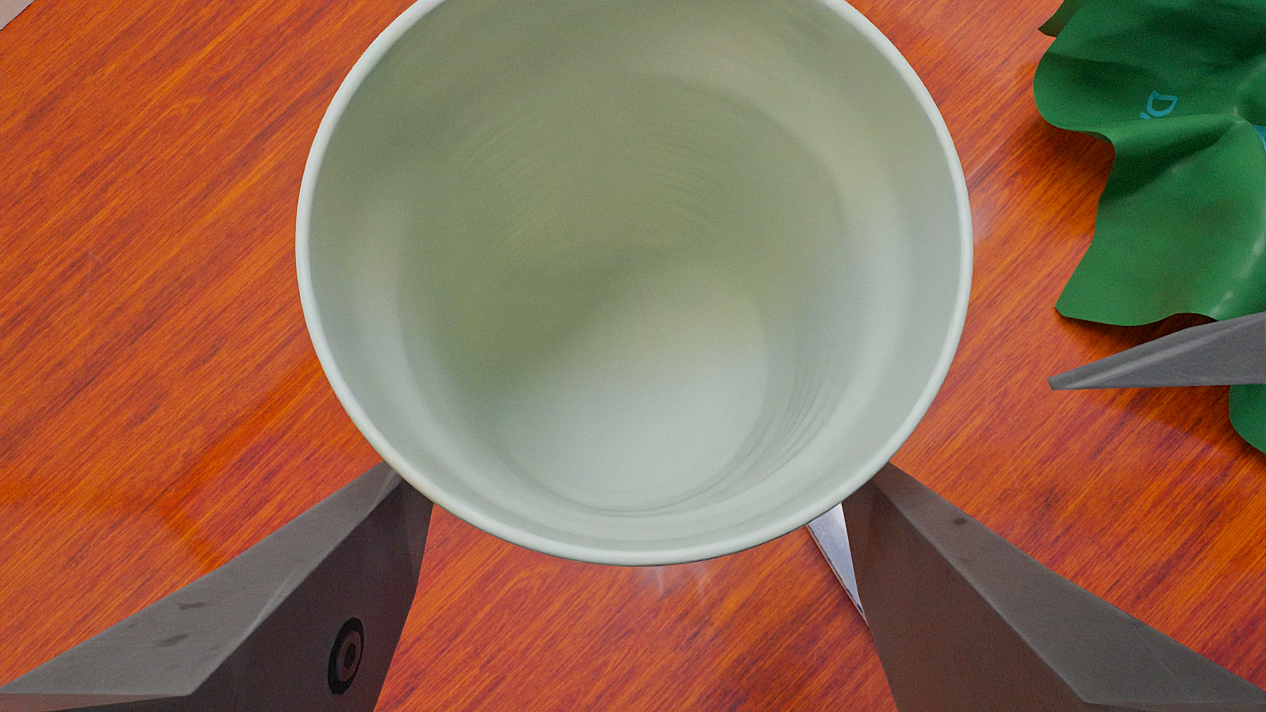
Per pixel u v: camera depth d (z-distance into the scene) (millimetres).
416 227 122
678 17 119
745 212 154
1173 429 442
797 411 142
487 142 129
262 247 544
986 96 501
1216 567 423
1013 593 85
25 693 70
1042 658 75
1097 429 447
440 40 109
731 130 134
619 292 186
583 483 172
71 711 57
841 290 128
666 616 453
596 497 168
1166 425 442
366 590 101
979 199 486
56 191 577
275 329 528
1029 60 503
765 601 448
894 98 106
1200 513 430
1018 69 503
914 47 516
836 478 94
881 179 115
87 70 599
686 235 179
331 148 99
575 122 137
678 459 176
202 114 576
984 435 454
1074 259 470
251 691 79
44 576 508
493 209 147
